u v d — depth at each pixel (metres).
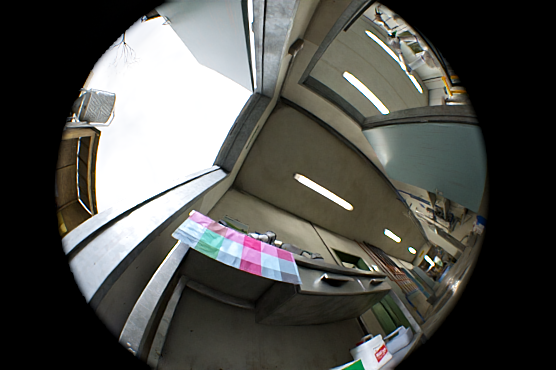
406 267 3.074
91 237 0.098
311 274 0.488
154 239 0.335
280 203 2.628
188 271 0.502
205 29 0.362
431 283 1.736
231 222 1.353
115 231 0.191
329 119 1.890
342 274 0.572
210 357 0.187
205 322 0.365
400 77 1.883
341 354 0.292
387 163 1.512
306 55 0.784
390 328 0.623
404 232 3.397
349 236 3.023
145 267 0.281
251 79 0.984
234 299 0.544
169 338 0.175
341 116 1.582
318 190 2.522
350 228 2.956
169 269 0.230
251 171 2.428
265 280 0.536
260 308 0.497
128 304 0.130
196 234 0.355
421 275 2.469
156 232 0.342
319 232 2.464
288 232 1.835
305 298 0.391
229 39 0.463
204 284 0.531
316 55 0.731
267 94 1.280
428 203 1.471
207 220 0.450
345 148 2.438
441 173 0.601
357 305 0.502
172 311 0.291
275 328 0.484
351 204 2.777
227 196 1.913
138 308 0.088
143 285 0.258
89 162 1.444
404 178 1.338
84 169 1.437
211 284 0.531
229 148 1.465
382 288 0.528
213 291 0.528
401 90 2.032
